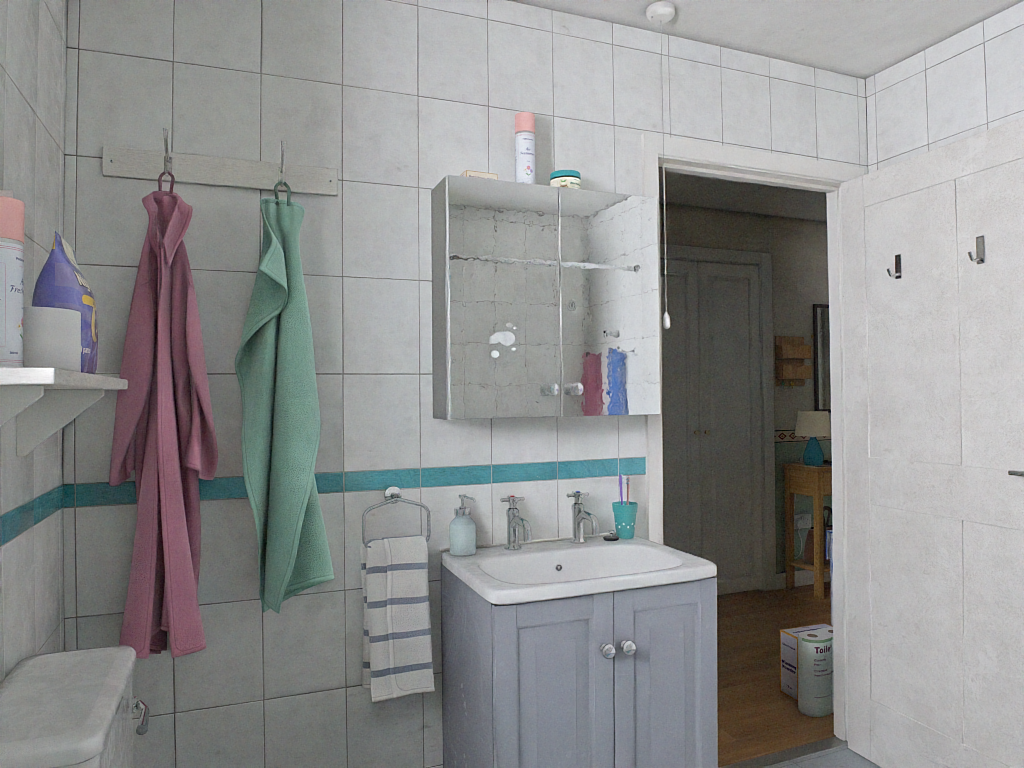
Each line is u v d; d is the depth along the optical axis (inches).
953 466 80.65
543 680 60.73
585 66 82.44
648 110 85.56
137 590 59.43
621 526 79.96
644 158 84.46
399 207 73.88
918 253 85.22
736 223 173.04
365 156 72.64
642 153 84.77
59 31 60.00
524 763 60.17
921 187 84.43
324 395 70.66
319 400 70.47
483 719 61.81
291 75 70.00
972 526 78.62
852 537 94.91
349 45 72.22
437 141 75.54
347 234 71.82
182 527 60.60
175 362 62.12
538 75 80.15
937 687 82.39
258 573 67.99
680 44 87.53
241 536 67.49
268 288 64.99
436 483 74.79
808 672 105.83
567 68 81.56
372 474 72.30
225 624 66.79
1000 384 75.52
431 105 75.36
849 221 95.18
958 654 79.87
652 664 64.83
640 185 84.91
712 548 168.67
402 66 74.25
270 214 66.03
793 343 178.64
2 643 45.23
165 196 63.15
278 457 63.60
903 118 93.59
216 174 66.62
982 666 77.30
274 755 68.16
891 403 89.15
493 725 59.55
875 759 90.88
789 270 179.03
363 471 72.00
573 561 74.89
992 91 82.13
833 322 99.71
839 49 90.54
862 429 93.30
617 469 82.97
